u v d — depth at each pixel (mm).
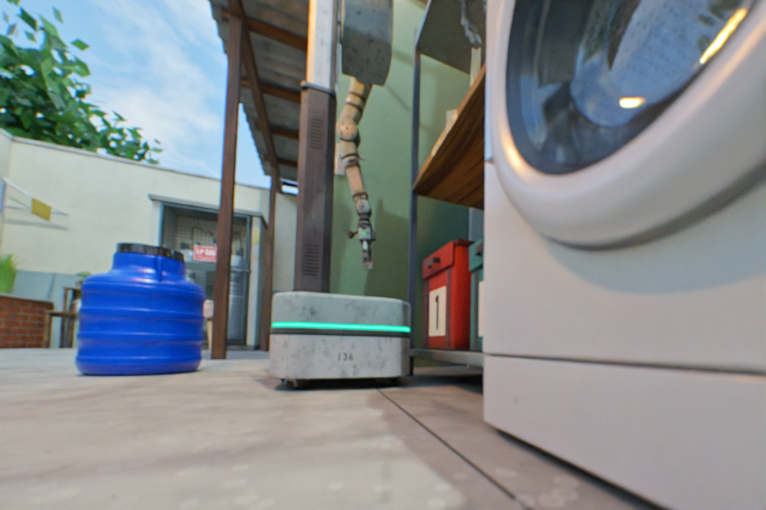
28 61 4480
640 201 239
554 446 374
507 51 424
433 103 2007
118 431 498
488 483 336
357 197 1411
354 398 835
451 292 1168
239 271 4634
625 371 292
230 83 2437
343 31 1126
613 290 305
